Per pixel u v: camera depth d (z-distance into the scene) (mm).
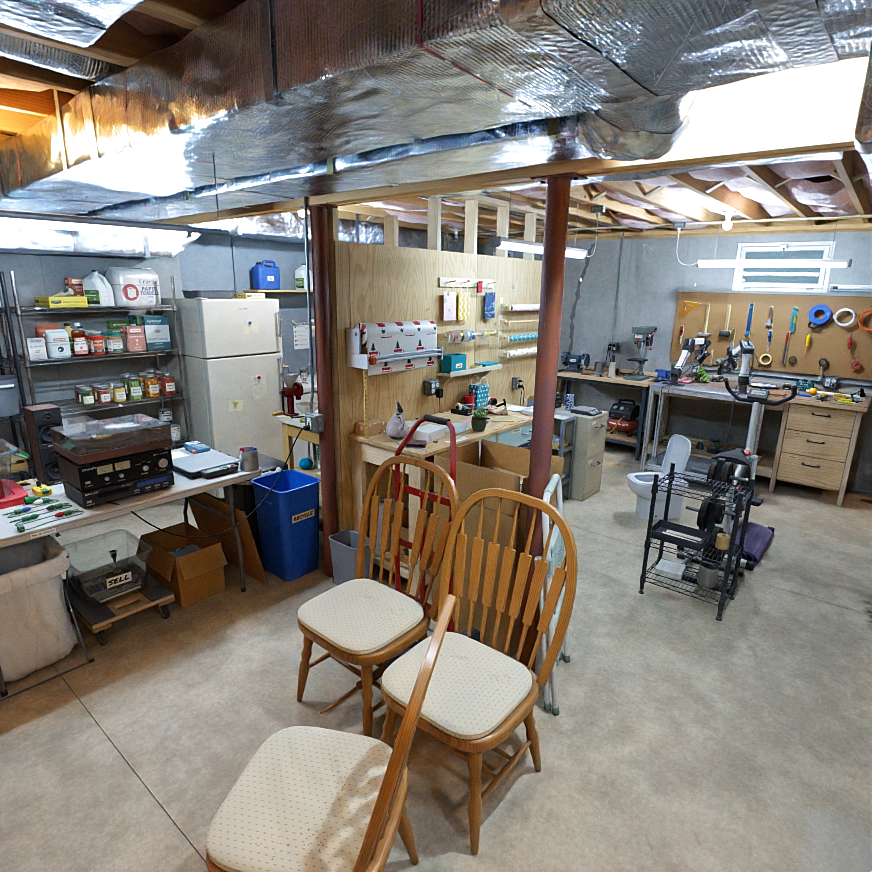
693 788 2010
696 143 1700
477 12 883
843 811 1915
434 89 1196
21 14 841
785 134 1552
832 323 5007
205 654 2705
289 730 1652
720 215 5379
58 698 2384
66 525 2421
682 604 3222
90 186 2413
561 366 6875
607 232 6242
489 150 1699
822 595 3333
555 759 2134
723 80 1068
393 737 2014
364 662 2056
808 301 5093
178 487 2854
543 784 2023
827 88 1470
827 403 4628
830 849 1779
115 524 4145
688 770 2088
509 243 3378
